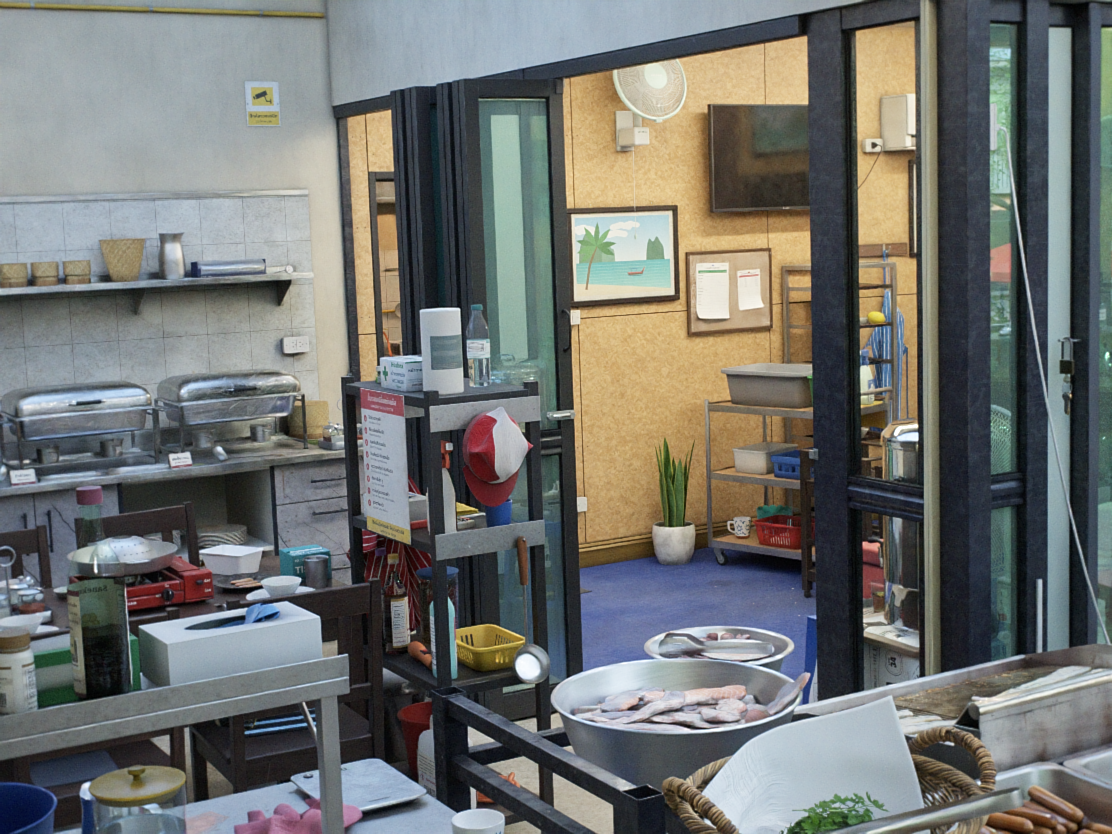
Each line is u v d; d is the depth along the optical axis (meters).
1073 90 4.571
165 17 7.036
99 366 7.021
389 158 7.628
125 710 2.059
